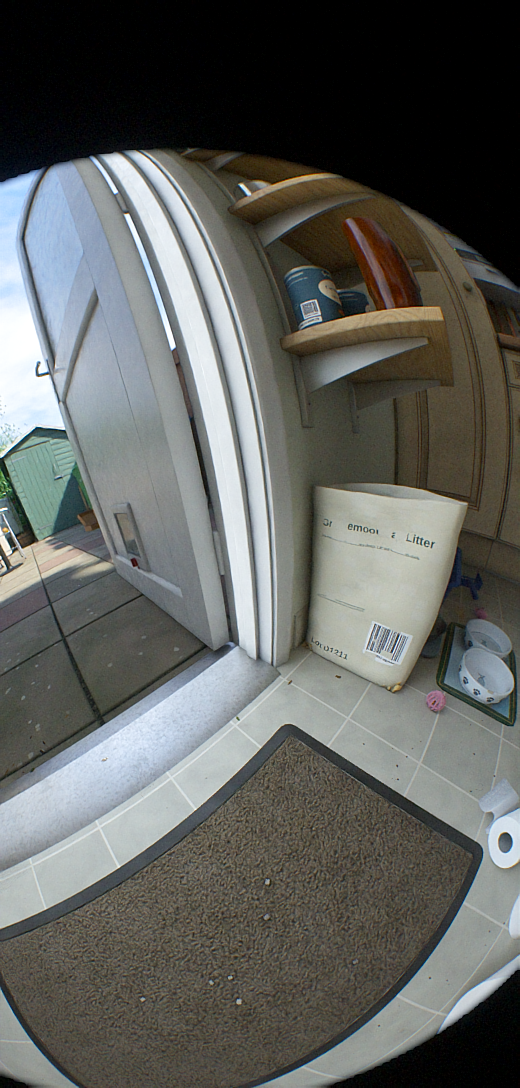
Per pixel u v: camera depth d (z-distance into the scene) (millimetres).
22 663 792
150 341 227
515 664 263
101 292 185
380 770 279
